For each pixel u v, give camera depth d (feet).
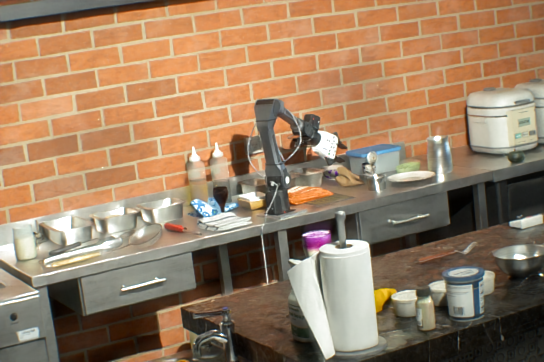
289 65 16.916
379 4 17.532
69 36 15.344
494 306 9.537
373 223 15.390
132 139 15.913
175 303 16.443
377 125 17.720
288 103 16.969
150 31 15.872
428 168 16.501
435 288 9.913
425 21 17.948
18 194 15.226
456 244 11.713
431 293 9.750
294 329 9.289
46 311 13.467
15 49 15.022
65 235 14.605
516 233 11.842
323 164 17.299
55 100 15.347
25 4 14.395
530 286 9.956
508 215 16.513
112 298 13.780
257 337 9.518
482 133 17.335
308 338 9.200
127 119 15.841
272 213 14.894
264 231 14.588
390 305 9.943
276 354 9.114
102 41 15.571
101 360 15.992
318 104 17.206
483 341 9.180
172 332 16.457
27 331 12.794
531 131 17.165
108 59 15.635
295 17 16.899
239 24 16.490
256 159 16.820
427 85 18.078
